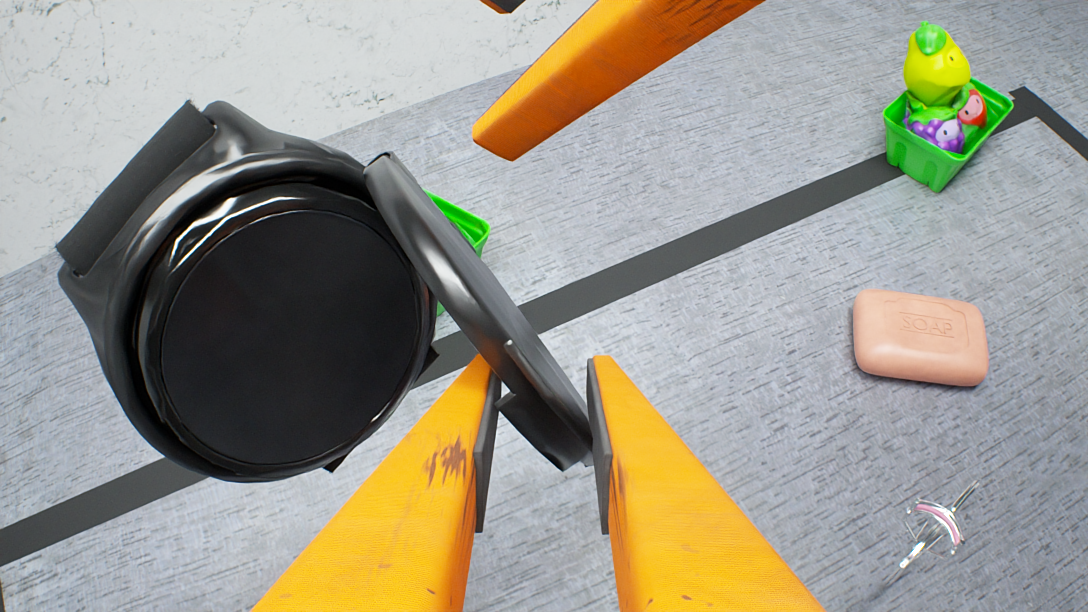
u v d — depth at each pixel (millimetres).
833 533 463
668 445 120
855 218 615
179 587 455
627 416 133
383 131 697
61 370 556
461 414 133
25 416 532
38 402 539
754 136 675
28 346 572
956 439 495
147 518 483
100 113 574
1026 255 587
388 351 221
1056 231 601
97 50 537
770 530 467
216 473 211
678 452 117
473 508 116
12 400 541
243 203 186
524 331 172
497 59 726
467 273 147
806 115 691
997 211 616
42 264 625
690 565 85
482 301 139
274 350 201
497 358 139
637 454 117
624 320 564
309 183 200
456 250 159
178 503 490
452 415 132
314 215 194
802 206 623
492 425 142
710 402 522
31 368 559
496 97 718
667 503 100
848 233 605
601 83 137
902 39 764
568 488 490
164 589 454
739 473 491
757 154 661
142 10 535
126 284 180
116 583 456
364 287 210
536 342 185
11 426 527
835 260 590
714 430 510
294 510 486
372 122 706
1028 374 521
